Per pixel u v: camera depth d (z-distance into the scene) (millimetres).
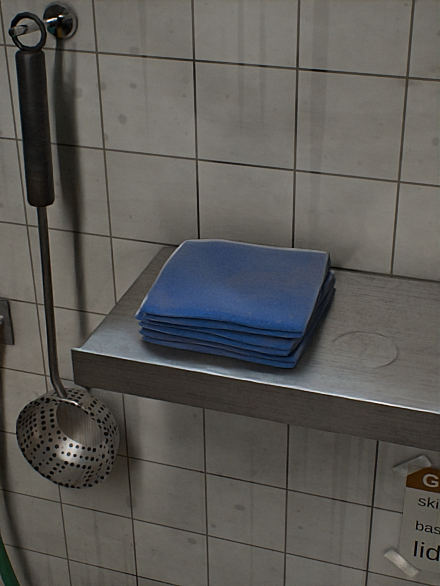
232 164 974
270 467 1145
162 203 1021
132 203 1033
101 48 959
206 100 950
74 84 988
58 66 984
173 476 1201
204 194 1000
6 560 1286
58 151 1031
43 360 1178
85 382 870
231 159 972
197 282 892
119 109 985
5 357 1195
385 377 825
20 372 1199
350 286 959
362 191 944
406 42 864
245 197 987
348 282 966
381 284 962
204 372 823
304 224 981
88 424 1150
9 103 1022
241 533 1211
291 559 1205
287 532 1186
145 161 1004
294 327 828
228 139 963
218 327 840
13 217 1091
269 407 818
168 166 998
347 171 939
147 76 958
